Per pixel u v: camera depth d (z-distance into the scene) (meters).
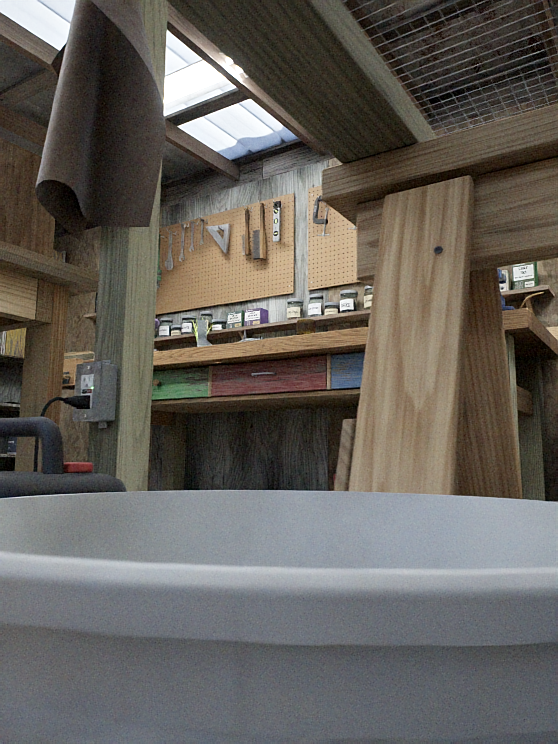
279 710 0.100
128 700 0.104
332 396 2.467
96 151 1.341
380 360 0.553
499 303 0.668
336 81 0.532
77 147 1.218
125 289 1.256
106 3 1.218
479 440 0.697
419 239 0.591
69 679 0.108
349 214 0.718
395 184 0.641
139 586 0.100
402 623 0.096
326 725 0.100
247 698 0.101
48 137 1.196
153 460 3.676
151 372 1.298
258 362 2.589
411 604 0.097
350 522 0.380
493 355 0.674
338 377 2.370
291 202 3.356
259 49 0.492
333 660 0.101
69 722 0.106
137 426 1.252
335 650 0.101
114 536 0.340
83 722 0.105
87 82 1.262
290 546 0.381
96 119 1.338
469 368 0.690
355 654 0.101
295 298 3.148
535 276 2.541
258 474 3.251
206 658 0.103
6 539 0.283
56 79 2.807
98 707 0.106
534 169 0.588
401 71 2.681
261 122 3.260
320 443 3.074
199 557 0.368
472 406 0.695
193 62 2.722
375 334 0.569
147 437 1.274
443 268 0.562
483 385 0.685
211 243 3.636
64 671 0.109
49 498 0.311
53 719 0.107
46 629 0.111
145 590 0.100
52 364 1.304
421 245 0.587
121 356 1.234
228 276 3.529
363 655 0.101
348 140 0.627
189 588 0.099
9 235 1.332
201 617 0.098
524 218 0.586
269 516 0.384
